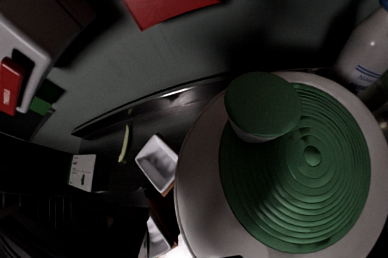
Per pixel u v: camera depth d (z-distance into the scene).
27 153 1.912
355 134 0.054
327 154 0.059
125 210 0.055
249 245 0.061
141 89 0.294
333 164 0.056
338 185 0.050
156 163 0.272
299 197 0.059
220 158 0.086
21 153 1.716
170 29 0.160
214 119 0.102
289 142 0.072
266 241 0.058
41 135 0.437
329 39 0.131
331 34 0.119
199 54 0.214
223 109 0.102
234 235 0.067
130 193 0.095
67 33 0.069
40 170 2.260
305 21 0.119
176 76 0.267
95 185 0.278
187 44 0.191
